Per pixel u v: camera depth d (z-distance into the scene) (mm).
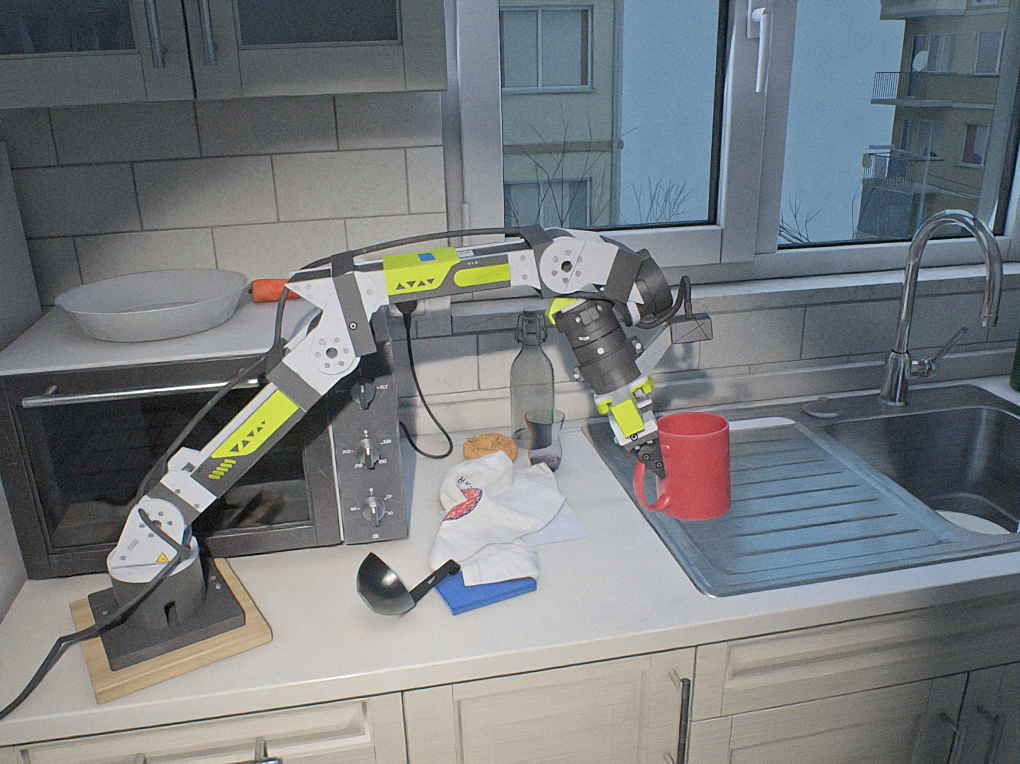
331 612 961
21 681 858
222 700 840
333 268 816
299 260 1311
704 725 1033
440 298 1376
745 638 996
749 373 1526
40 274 1245
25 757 871
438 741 962
